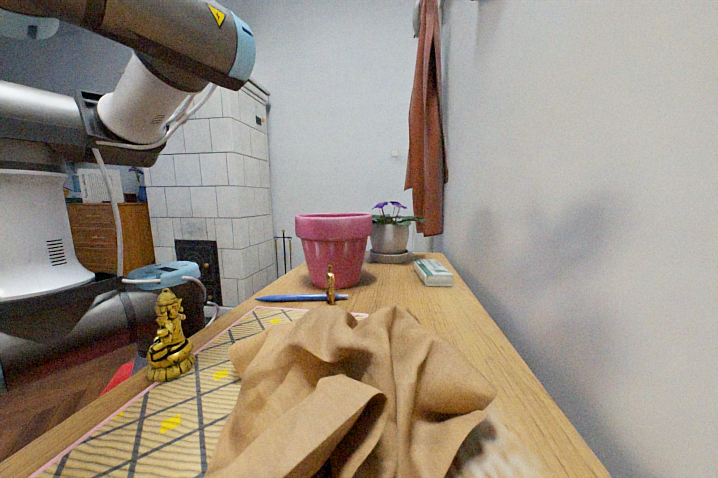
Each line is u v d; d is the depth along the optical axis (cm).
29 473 13.9
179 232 189.6
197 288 39.1
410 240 223.4
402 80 204.3
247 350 19.9
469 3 53.8
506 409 18.0
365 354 14.8
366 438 11.4
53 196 26.8
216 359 23.1
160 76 22.2
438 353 17.1
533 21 27.0
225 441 15.0
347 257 40.3
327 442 9.9
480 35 45.6
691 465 11.8
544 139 24.5
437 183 75.4
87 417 17.5
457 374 15.9
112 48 240.6
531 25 27.5
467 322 30.6
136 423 16.6
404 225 53.2
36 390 123.6
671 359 12.8
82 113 26.9
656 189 13.7
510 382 20.7
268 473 8.6
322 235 37.8
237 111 176.2
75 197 242.5
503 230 33.8
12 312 24.0
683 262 12.3
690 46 12.2
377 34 202.0
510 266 31.4
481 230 42.9
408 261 60.1
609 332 16.5
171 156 180.8
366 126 214.3
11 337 24.3
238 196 179.0
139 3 16.6
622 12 16.0
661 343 13.3
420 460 14.1
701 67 11.7
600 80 17.7
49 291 25.7
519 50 30.2
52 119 25.6
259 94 198.6
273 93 222.6
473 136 48.8
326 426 10.1
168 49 19.4
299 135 224.7
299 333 16.1
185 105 30.7
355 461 10.6
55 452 15.1
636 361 14.6
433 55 71.8
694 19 12.1
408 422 14.0
